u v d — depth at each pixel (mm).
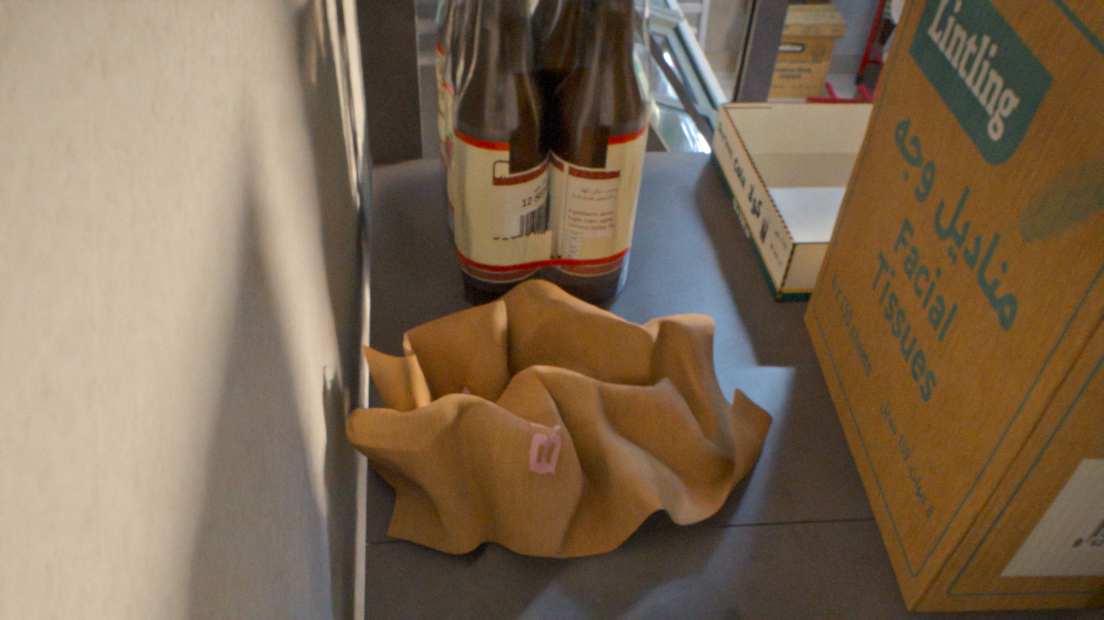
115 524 170
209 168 253
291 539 358
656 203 716
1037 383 365
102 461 165
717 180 735
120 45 179
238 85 294
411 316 638
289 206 394
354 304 682
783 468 550
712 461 533
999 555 447
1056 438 379
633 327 540
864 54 3644
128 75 184
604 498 517
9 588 128
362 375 720
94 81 164
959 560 450
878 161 501
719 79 3760
